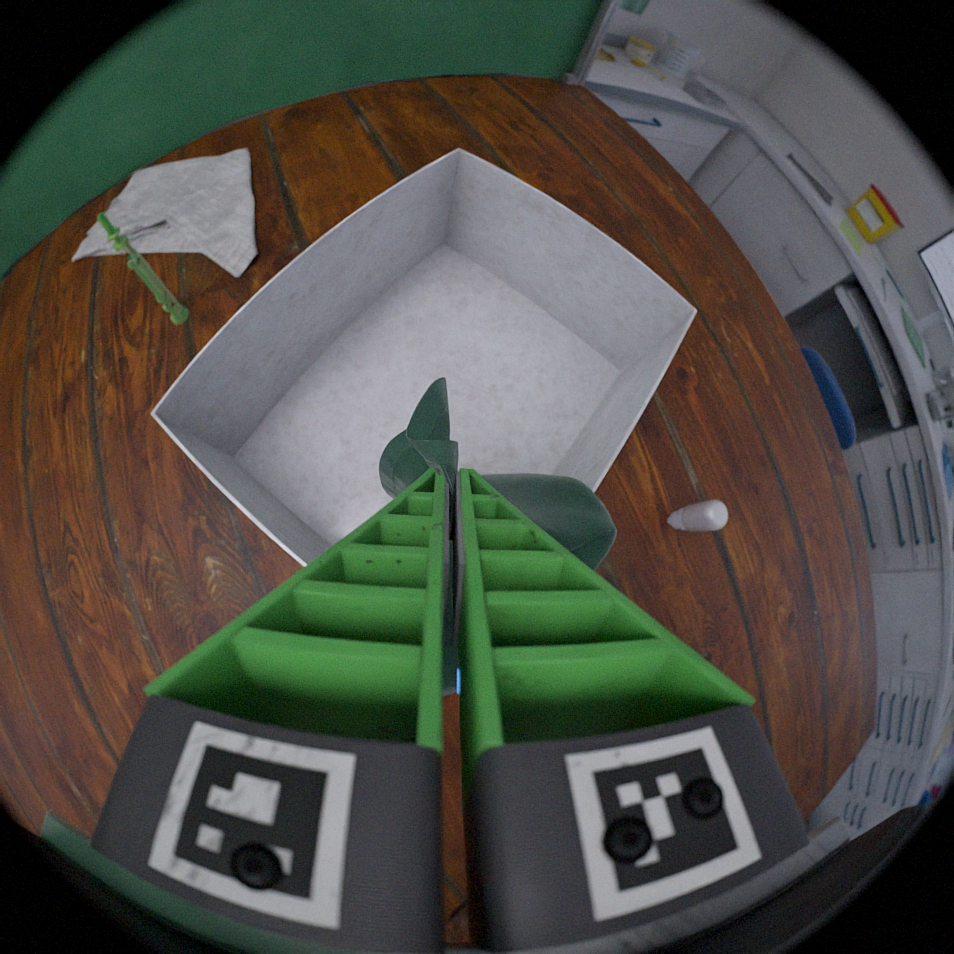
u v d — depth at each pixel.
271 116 0.321
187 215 0.276
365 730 0.053
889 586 0.817
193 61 0.179
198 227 0.280
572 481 0.184
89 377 0.245
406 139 0.336
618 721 0.056
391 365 0.289
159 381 0.258
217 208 0.286
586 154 0.376
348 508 0.268
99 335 0.251
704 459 0.323
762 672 0.303
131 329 0.258
